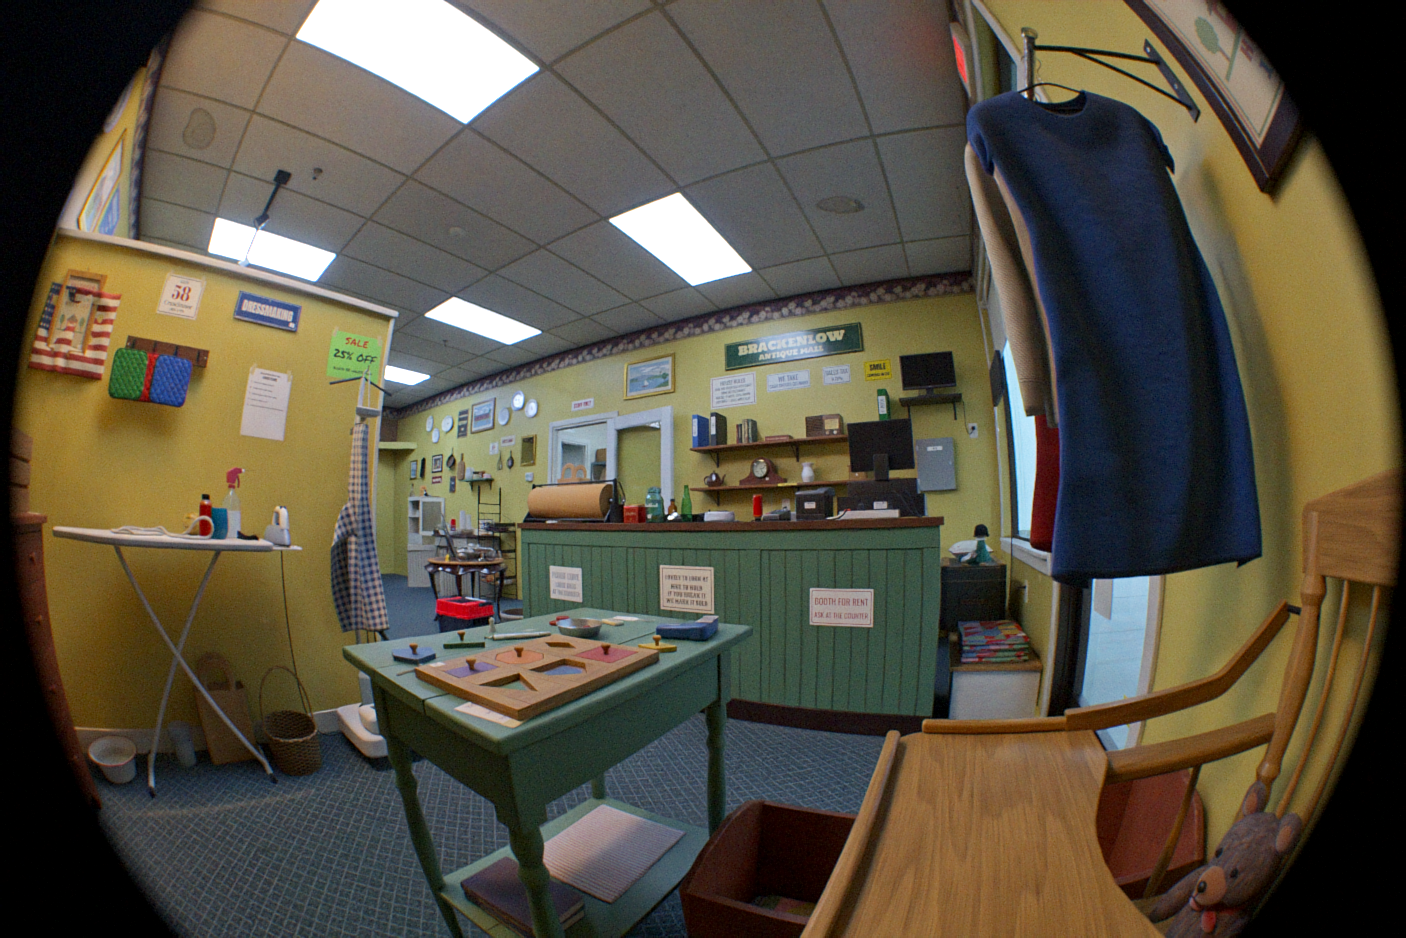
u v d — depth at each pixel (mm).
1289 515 231
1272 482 271
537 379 5679
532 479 5558
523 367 5834
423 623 3822
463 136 1920
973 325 3397
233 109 944
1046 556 1656
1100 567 348
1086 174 352
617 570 2511
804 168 2421
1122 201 331
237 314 1185
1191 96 206
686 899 567
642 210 2847
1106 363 363
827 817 780
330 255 2672
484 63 1440
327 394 1637
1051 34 504
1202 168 270
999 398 2397
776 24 1382
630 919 596
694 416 4264
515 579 5634
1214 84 140
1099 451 356
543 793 470
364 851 809
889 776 302
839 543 1976
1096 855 141
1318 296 124
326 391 1631
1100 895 109
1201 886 82
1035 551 1823
